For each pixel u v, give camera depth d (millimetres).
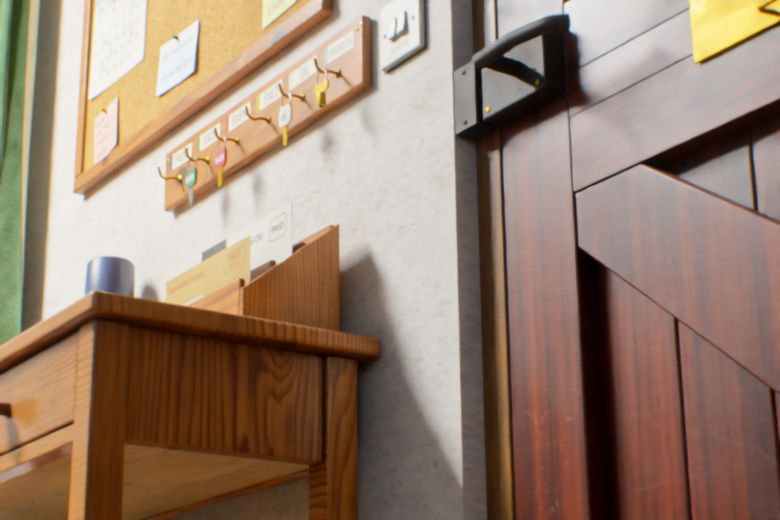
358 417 1826
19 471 1783
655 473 1475
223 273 1864
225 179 2227
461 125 1752
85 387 1614
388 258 1831
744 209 1409
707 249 1439
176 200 2315
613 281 1572
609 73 1598
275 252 1877
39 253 2804
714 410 1425
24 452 1738
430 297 1745
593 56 1624
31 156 2928
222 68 2252
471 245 1732
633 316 1538
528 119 1700
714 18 1475
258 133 2130
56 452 1681
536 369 1614
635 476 1497
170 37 2448
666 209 1494
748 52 1435
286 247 1859
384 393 1789
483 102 1727
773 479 1353
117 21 2644
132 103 2531
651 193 1516
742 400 1399
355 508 1746
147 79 2496
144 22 2542
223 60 2272
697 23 1493
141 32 2546
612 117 1582
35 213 2857
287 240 1860
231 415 1697
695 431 1441
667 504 1455
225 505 2060
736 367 1412
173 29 2444
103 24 2694
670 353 1486
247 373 1723
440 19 1826
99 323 1628
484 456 1663
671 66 1521
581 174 1607
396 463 1744
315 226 1988
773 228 1375
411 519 1701
